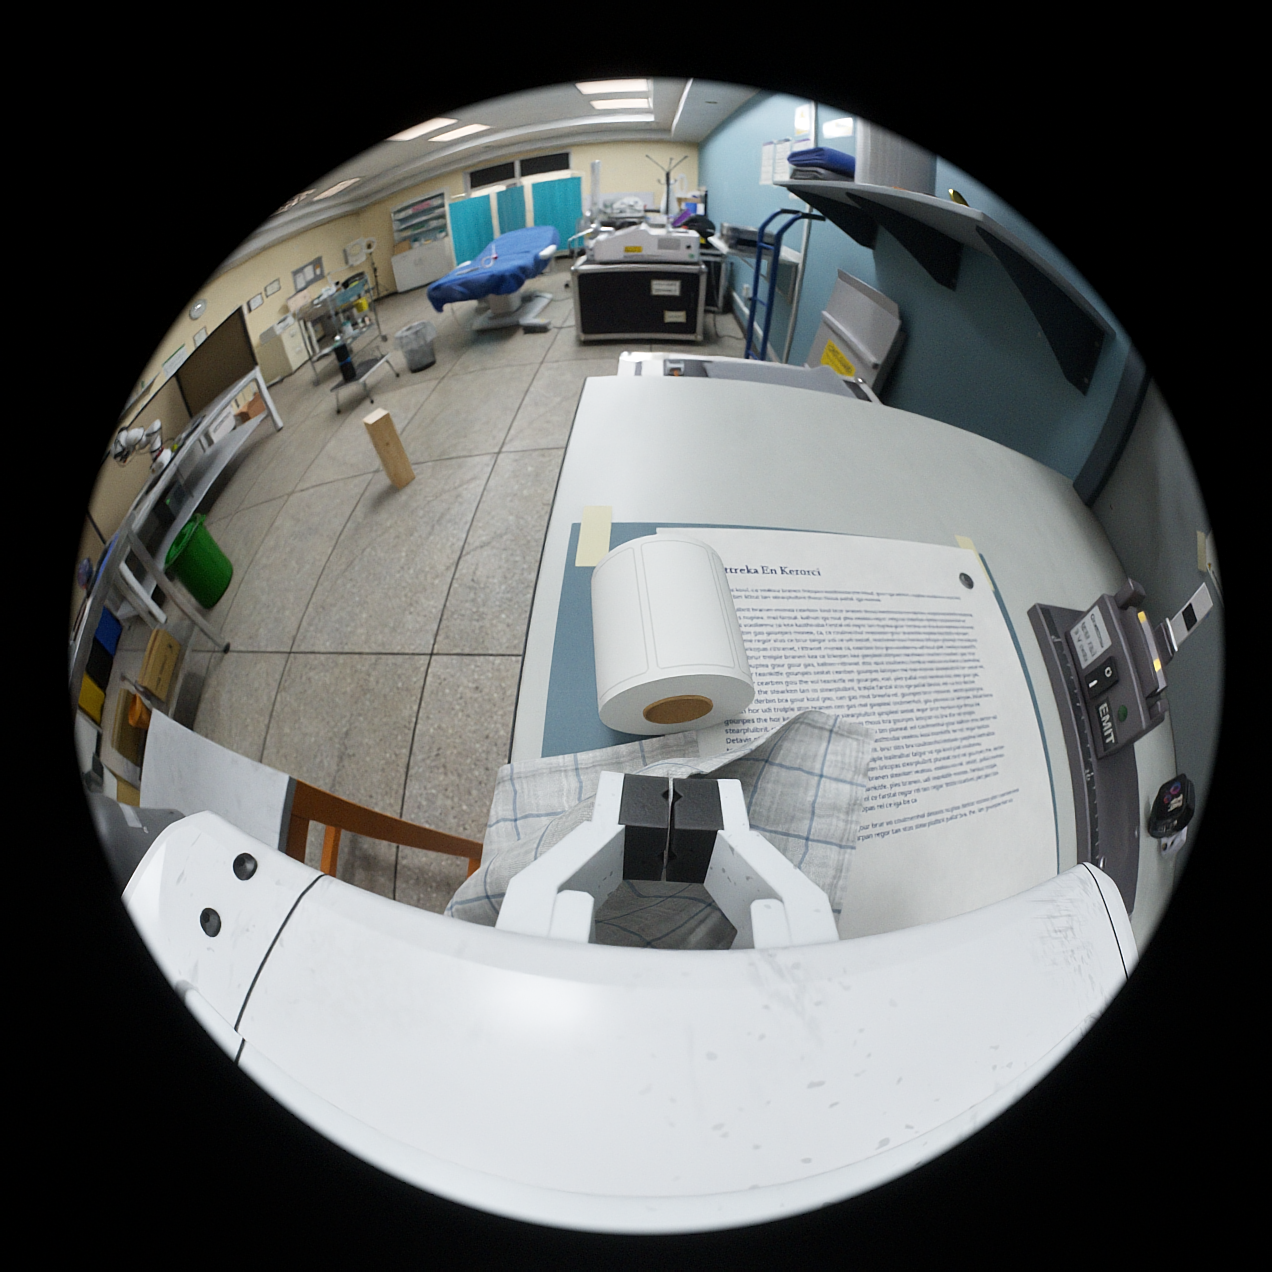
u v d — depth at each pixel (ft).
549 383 6.652
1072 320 0.566
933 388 2.339
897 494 0.925
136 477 3.421
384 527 4.960
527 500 5.079
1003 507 0.953
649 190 11.490
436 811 3.331
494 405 6.336
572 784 0.601
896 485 0.943
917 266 1.830
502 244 7.721
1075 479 1.096
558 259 14.371
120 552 1.517
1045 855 0.498
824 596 0.761
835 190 1.262
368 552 4.755
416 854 3.135
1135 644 0.439
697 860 0.267
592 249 5.880
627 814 0.262
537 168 9.566
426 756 3.562
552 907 0.189
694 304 6.592
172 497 4.485
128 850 0.338
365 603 4.371
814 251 3.532
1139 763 0.543
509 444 5.703
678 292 6.353
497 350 7.704
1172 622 0.350
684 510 0.864
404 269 12.927
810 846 0.553
